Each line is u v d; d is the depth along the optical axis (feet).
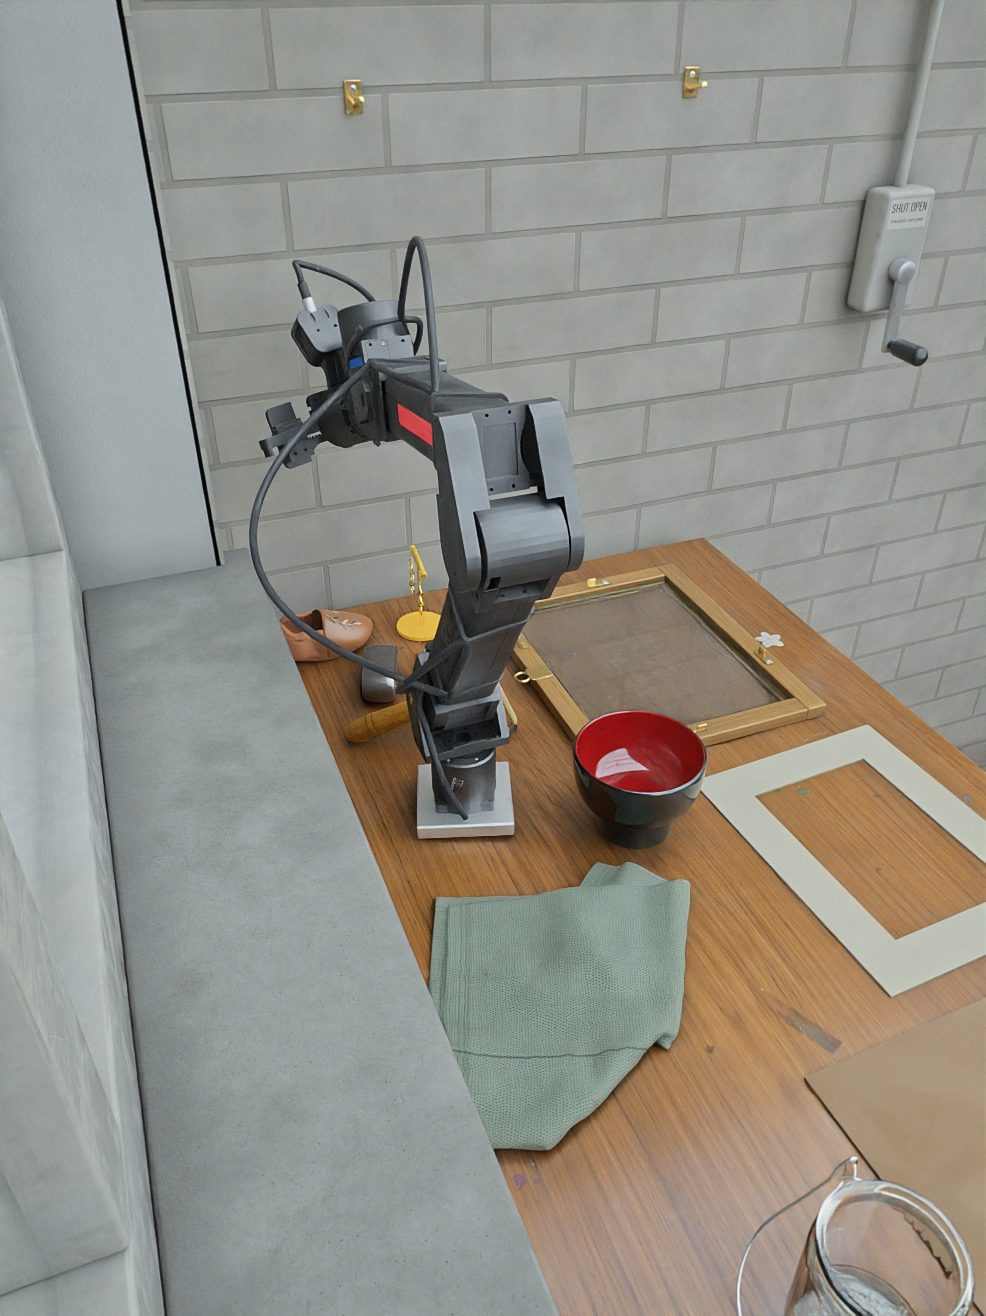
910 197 4.221
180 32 3.122
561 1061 2.457
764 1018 2.598
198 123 3.267
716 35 3.719
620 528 4.752
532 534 2.213
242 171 3.386
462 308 3.912
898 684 6.150
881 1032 2.564
